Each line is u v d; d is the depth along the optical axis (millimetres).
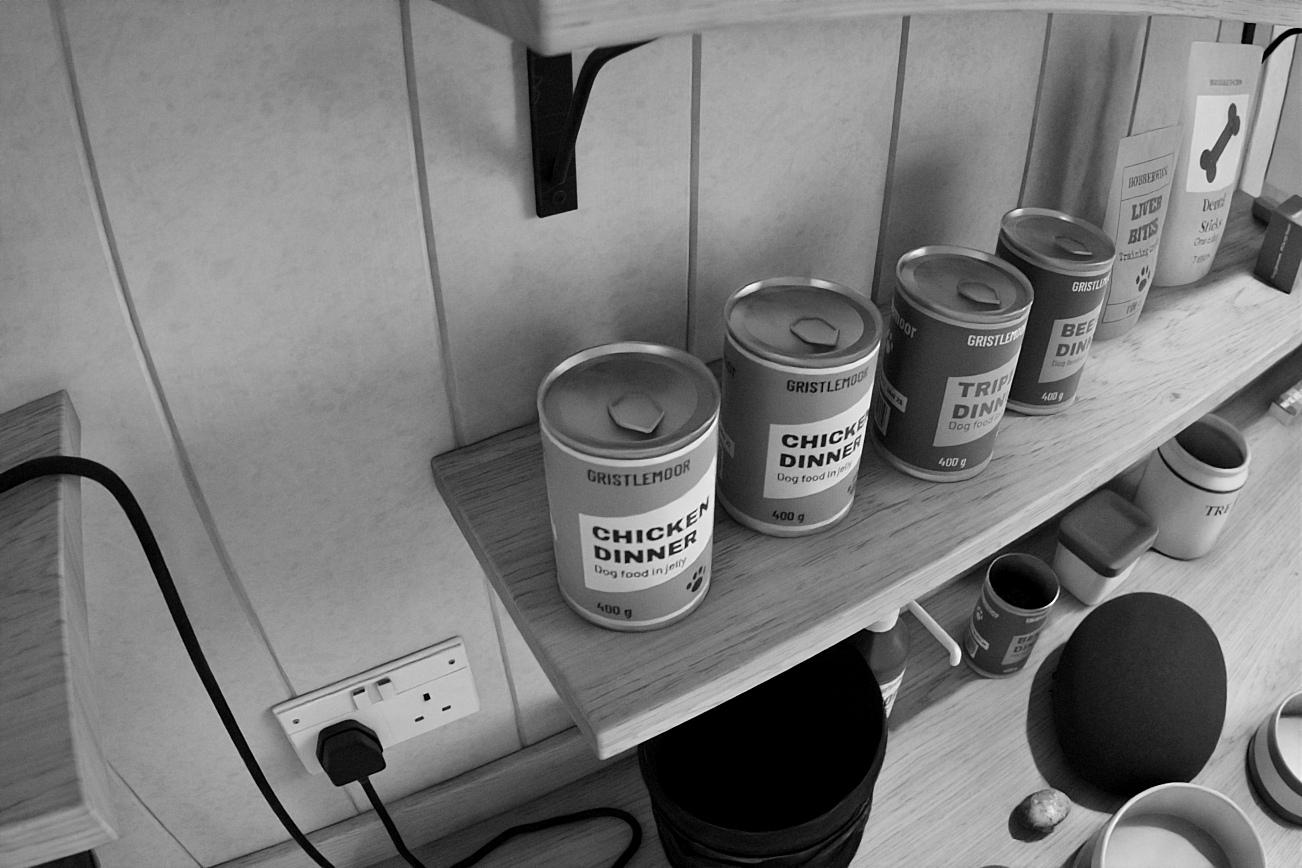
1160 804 689
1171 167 576
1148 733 686
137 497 414
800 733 763
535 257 474
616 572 388
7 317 325
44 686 230
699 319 562
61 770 207
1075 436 527
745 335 415
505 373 506
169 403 399
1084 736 725
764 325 422
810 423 416
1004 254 508
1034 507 480
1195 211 642
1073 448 518
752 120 497
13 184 298
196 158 345
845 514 472
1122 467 531
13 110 281
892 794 755
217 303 388
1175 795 674
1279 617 888
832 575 441
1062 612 919
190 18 308
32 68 277
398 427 486
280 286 403
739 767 764
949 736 803
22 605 255
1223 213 666
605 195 476
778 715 765
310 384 441
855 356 398
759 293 445
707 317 564
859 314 430
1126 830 691
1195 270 687
